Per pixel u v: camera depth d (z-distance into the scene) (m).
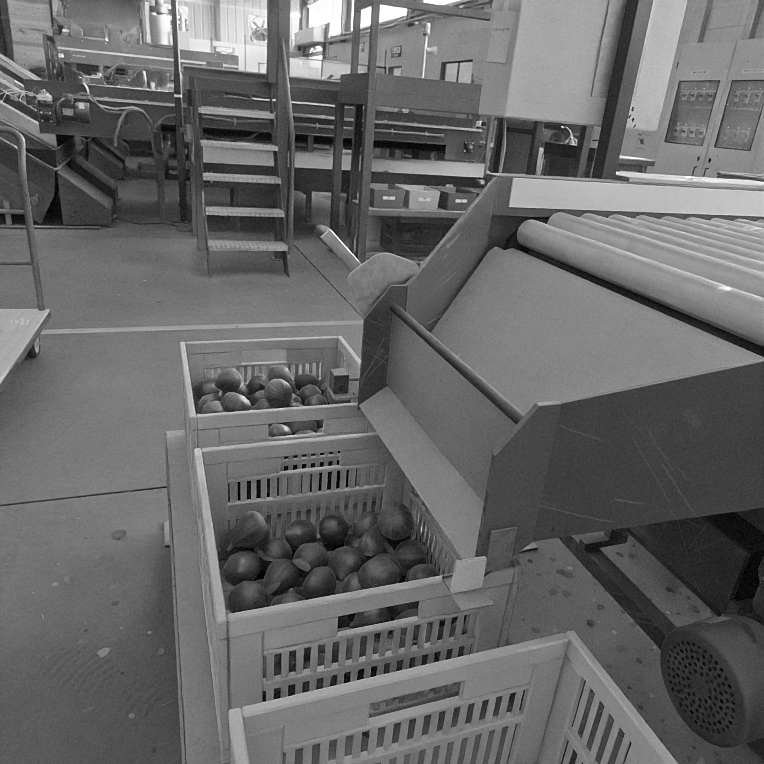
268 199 7.442
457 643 0.862
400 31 15.148
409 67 14.766
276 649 0.757
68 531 1.664
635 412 0.665
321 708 0.636
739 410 0.629
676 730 1.261
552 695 0.763
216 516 1.103
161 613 1.431
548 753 0.790
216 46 23.531
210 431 1.174
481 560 0.703
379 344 1.128
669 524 1.259
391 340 1.119
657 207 1.470
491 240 1.395
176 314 3.348
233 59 13.150
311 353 1.605
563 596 1.593
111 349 2.831
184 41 13.838
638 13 1.317
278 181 4.272
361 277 1.091
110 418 2.246
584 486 0.714
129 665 1.295
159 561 1.587
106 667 1.286
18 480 1.855
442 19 13.007
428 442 0.986
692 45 6.611
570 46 1.345
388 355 1.143
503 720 0.754
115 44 12.370
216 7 22.965
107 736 1.150
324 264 4.667
